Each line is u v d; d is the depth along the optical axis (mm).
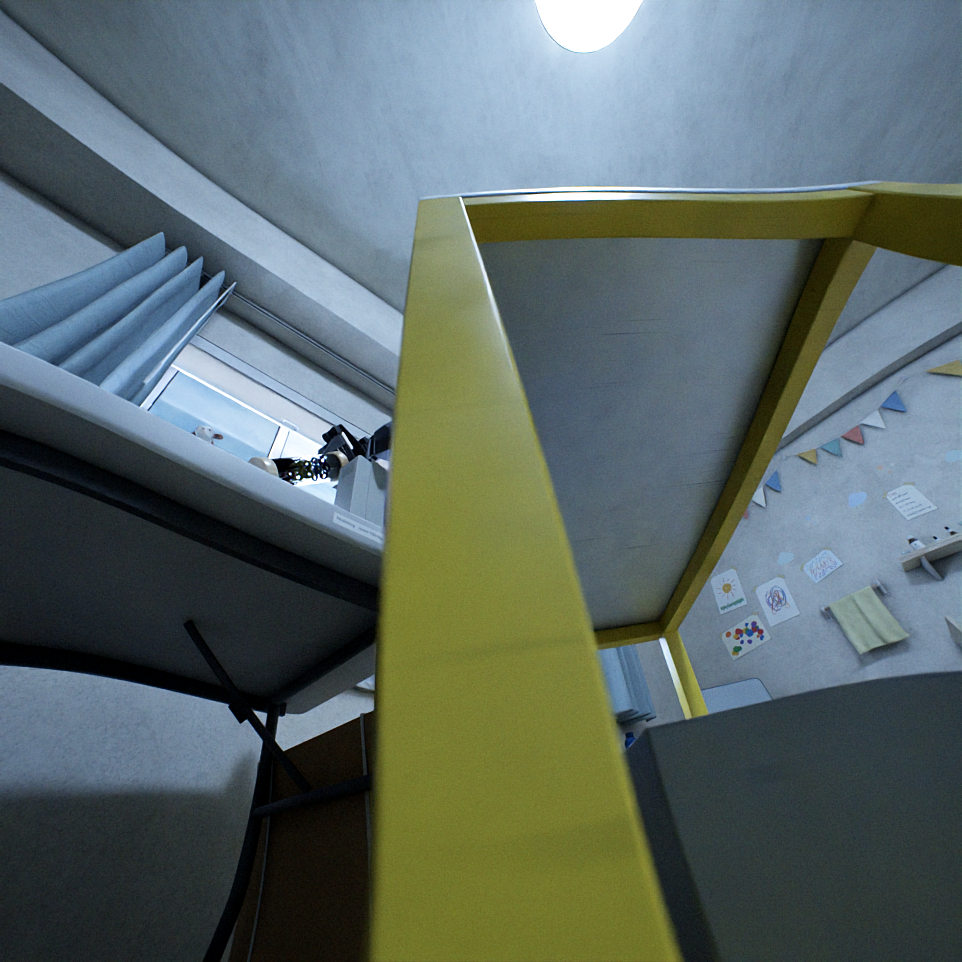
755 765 163
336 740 637
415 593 86
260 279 1868
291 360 2088
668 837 155
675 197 364
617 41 1737
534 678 72
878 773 158
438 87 1797
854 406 2768
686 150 2052
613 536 762
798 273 447
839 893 136
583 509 703
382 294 2511
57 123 1419
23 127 1423
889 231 354
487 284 199
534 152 2030
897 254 2528
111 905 725
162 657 725
